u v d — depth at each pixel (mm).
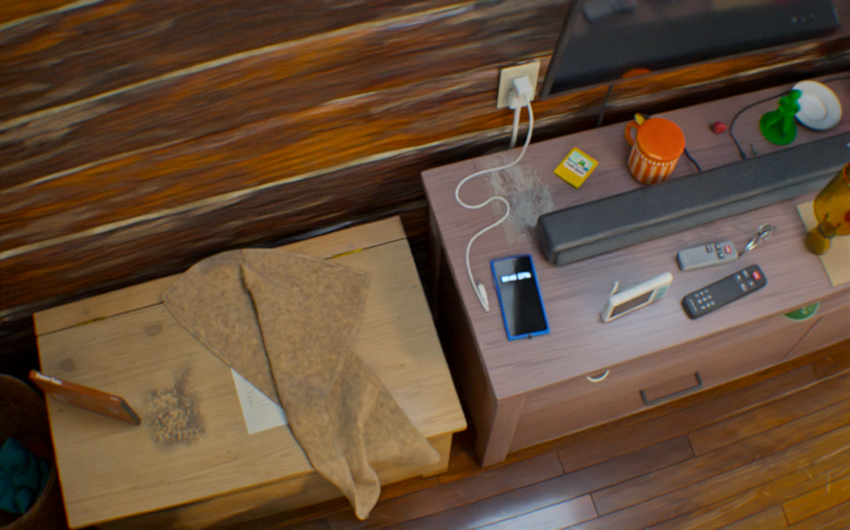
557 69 1481
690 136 1900
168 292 1904
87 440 1773
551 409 1958
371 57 1573
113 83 1425
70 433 1777
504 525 2170
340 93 1641
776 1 1448
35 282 1859
